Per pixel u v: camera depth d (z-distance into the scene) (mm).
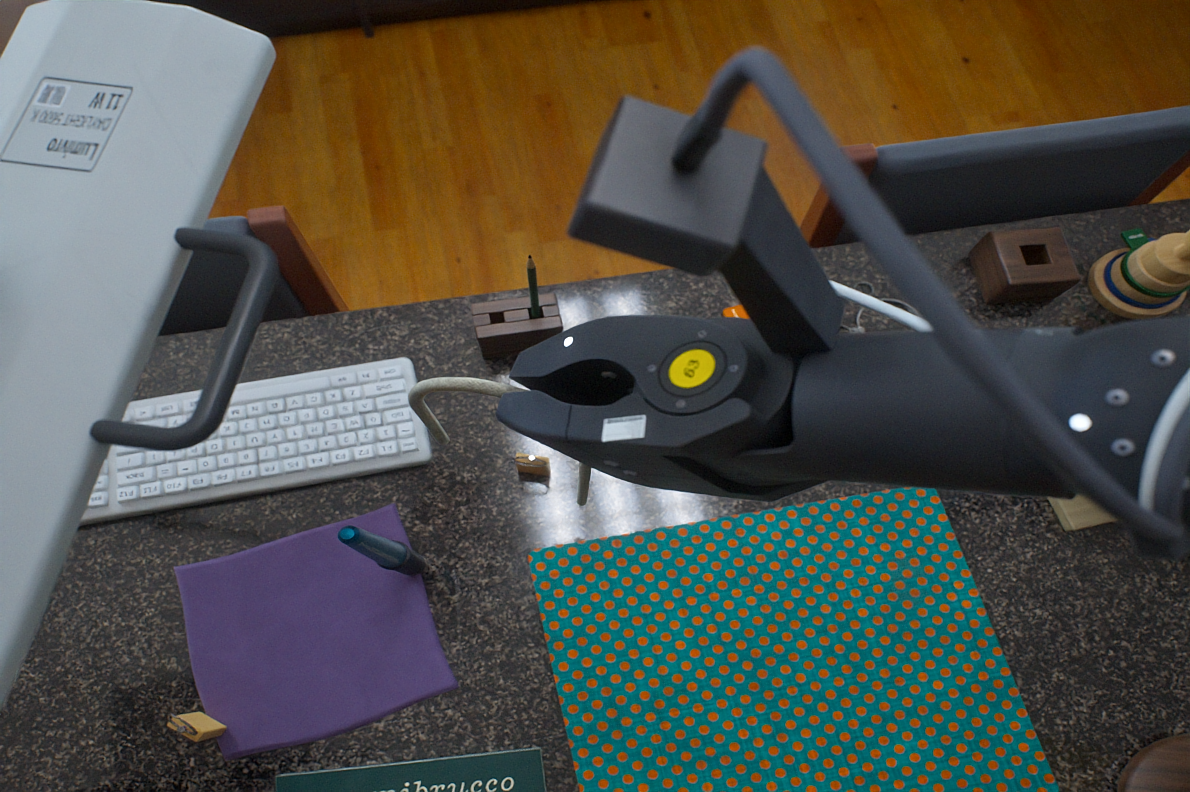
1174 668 737
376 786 681
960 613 750
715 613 746
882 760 704
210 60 335
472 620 742
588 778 695
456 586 753
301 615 741
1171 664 738
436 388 391
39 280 290
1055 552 773
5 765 694
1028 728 715
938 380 265
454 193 1780
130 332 297
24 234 296
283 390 798
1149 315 852
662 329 325
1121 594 760
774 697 721
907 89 1901
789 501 786
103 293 296
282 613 741
